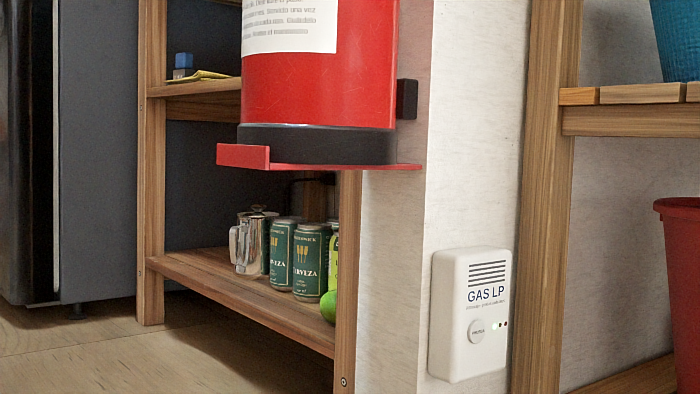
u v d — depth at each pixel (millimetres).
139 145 1315
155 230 1320
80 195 1303
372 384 692
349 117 528
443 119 627
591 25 775
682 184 965
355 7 521
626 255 877
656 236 927
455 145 641
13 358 1113
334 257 916
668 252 703
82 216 1309
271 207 1592
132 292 1389
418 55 624
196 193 1463
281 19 520
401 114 616
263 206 1141
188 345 1215
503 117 685
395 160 578
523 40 695
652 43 872
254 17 539
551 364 697
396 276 657
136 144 1366
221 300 1034
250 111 548
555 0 660
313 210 1568
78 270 1313
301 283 982
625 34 826
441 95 623
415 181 631
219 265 1248
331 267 923
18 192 1231
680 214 648
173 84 1196
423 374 641
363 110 534
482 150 668
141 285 1324
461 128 645
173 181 1425
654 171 907
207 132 1467
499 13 666
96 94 1306
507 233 707
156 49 1288
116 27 1319
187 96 1188
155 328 1314
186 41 1416
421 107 622
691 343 669
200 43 1438
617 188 847
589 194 805
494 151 681
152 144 1300
